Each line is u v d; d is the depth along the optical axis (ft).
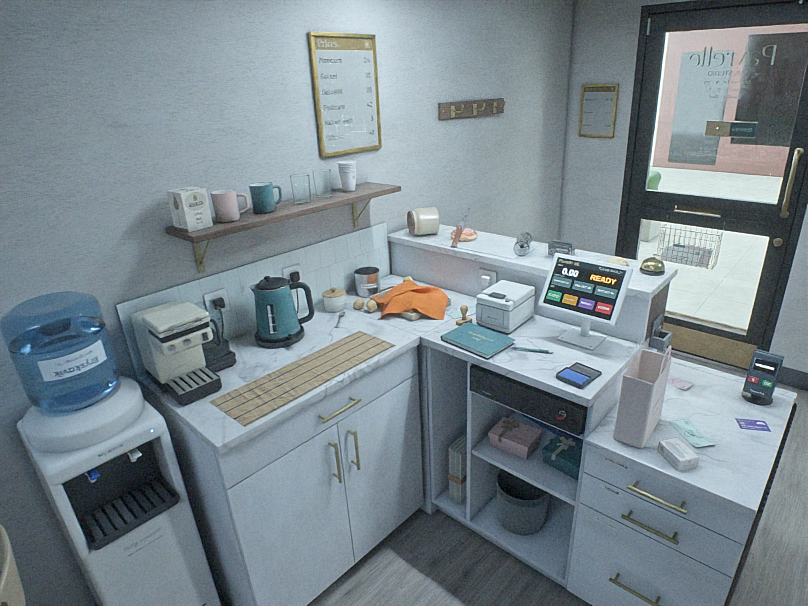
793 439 8.289
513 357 5.448
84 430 4.113
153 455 4.959
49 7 4.080
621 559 5.071
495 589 6.106
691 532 4.429
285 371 5.379
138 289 5.220
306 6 5.842
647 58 9.654
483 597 6.015
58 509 4.087
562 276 5.585
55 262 4.592
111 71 4.549
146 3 4.615
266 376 5.303
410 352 6.027
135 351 5.317
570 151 11.309
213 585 5.430
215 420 4.621
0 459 4.612
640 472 4.601
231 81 5.412
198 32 5.030
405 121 7.488
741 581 5.976
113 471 4.690
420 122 7.727
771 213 9.080
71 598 5.422
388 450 6.175
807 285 9.015
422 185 8.109
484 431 6.372
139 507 4.646
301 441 5.053
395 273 7.990
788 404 5.163
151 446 4.921
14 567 3.679
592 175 11.144
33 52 4.081
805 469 7.631
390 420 6.058
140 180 4.977
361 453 5.802
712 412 5.118
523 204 10.588
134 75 4.700
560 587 6.080
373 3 6.535
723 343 10.385
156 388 5.173
